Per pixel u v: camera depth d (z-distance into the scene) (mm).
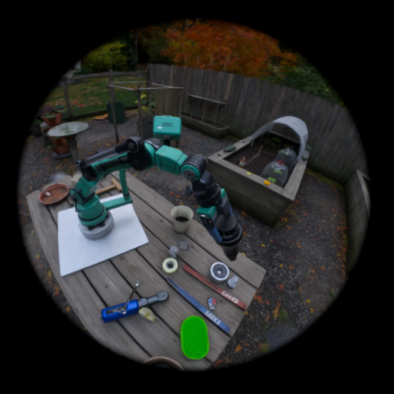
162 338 409
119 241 627
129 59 20066
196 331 418
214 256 644
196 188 301
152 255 612
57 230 624
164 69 4490
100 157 291
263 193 1733
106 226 621
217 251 661
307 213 2160
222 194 338
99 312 432
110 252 585
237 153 2430
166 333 421
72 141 1784
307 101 2765
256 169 2107
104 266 549
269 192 1680
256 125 3670
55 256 537
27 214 1532
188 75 4120
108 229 633
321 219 2106
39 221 638
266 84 3092
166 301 493
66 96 3450
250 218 1967
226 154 2138
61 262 518
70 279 489
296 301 1237
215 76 3688
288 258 1573
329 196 2613
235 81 3462
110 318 401
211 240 699
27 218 1493
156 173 2461
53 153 2514
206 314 466
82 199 504
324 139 2880
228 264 621
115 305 433
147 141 291
